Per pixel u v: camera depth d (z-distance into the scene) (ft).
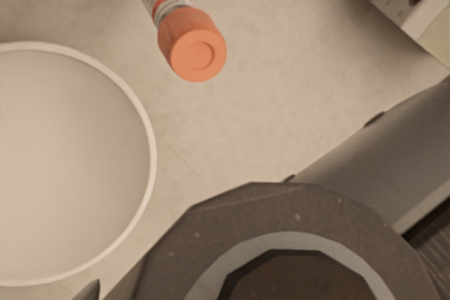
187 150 1.252
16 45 0.997
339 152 0.255
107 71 1.041
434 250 0.233
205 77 0.916
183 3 0.961
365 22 1.230
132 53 1.165
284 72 1.234
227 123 1.249
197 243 0.209
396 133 0.251
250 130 1.263
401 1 1.097
